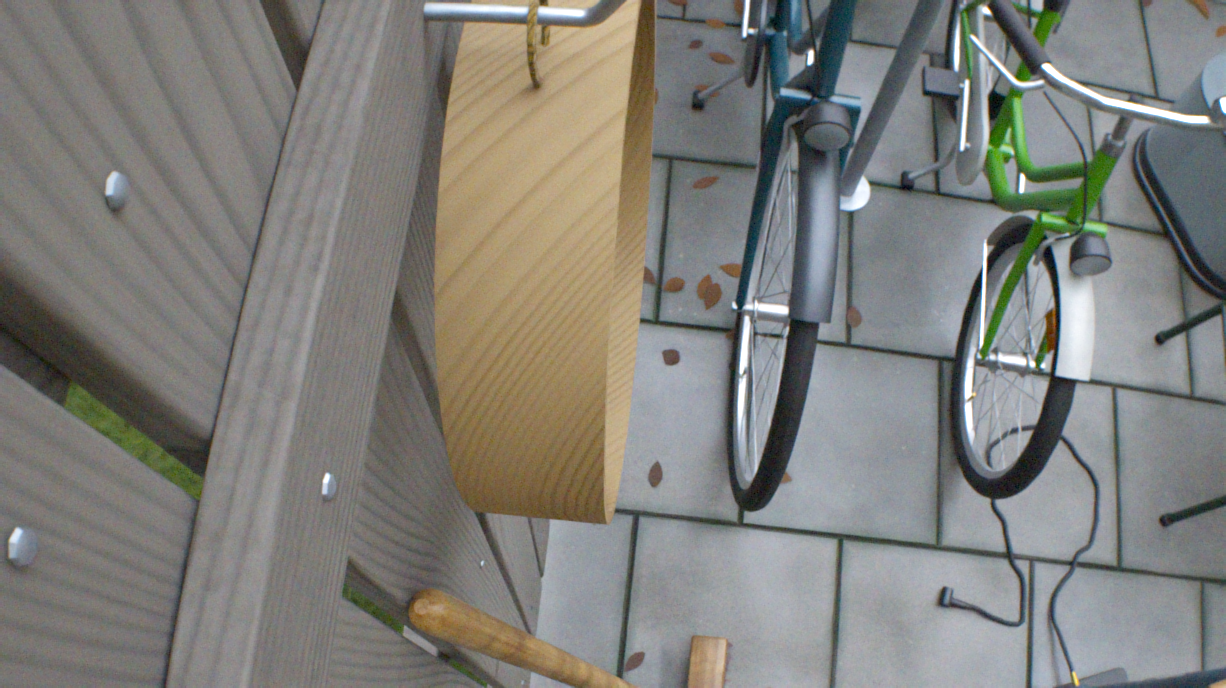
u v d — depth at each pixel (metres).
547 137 0.299
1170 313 1.892
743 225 1.945
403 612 0.500
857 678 1.733
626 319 0.539
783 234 1.940
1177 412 1.841
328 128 0.234
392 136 0.268
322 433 0.240
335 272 0.233
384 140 0.260
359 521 0.368
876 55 2.046
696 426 1.847
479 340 0.320
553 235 0.303
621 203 0.524
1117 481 1.816
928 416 1.845
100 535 0.172
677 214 1.953
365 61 0.239
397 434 0.417
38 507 0.150
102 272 0.159
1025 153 1.575
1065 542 1.783
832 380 1.864
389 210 0.277
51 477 0.153
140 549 0.190
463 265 0.310
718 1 2.084
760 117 2.007
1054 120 2.004
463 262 0.309
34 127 0.132
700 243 1.937
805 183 1.201
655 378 1.871
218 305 0.212
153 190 0.173
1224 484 1.804
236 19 0.196
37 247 0.138
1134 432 1.832
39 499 0.150
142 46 0.159
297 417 0.219
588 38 0.304
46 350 0.166
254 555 0.209
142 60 0.160
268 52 0.217
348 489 0.271
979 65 1.692
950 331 1.886
